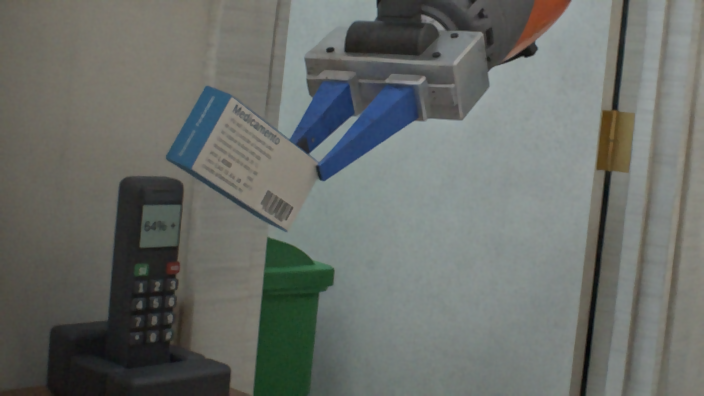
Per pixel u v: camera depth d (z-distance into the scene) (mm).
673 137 1652
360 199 1934
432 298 1840
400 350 1872
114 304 798
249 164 658
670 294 1669
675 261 1667
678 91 1651
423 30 794
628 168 1693
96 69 853
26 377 826
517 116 1763
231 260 964
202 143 623
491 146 1787
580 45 1705
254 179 665
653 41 1666
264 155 666
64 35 827
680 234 1664
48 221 831
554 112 1725
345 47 813
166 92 909
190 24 922
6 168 799
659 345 1659
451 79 778
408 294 1868
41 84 816
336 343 1952
